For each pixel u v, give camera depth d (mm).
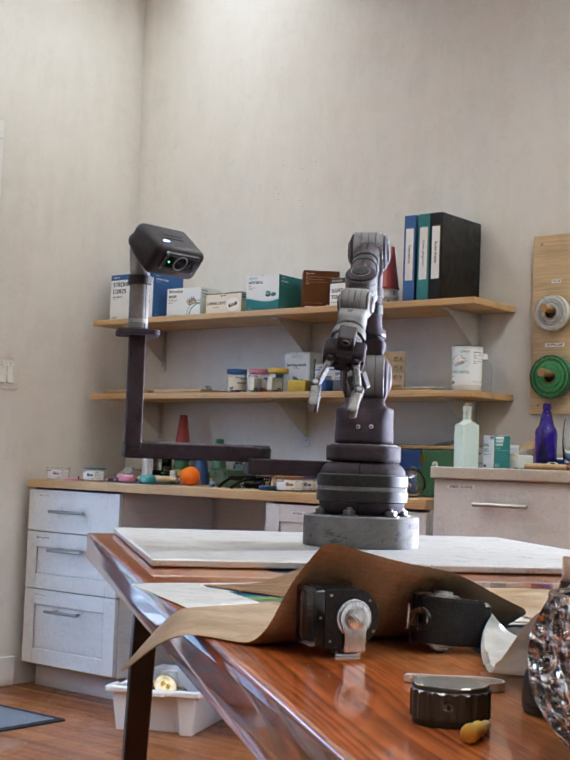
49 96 5069
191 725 4087
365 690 717
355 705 670
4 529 4885
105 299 5297
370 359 1881
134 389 1824
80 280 5191
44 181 5047
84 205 5209
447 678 648
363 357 1667
